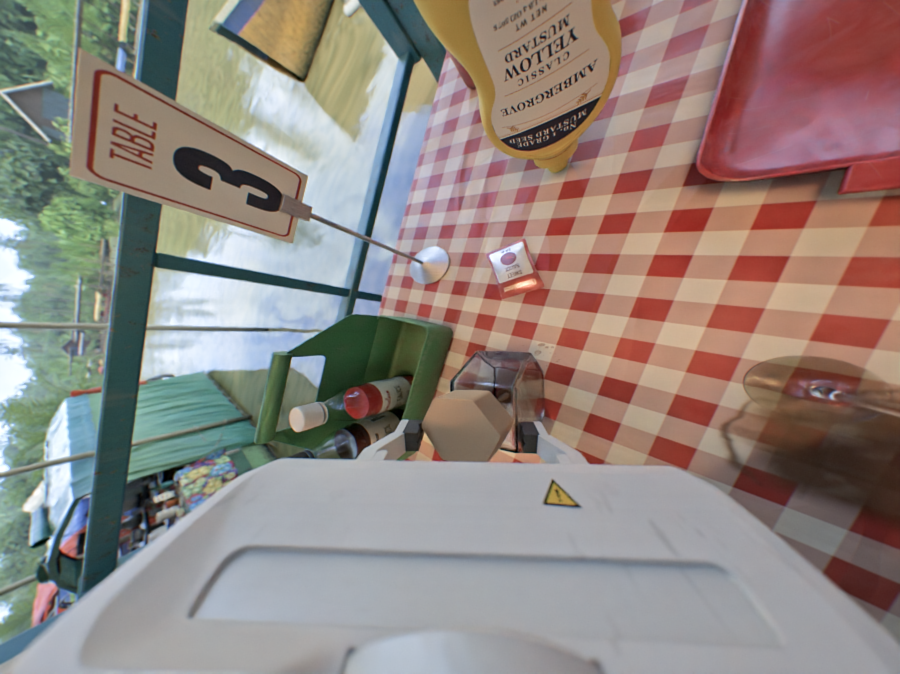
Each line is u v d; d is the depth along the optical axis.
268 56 3.053
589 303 0.214
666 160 0.190
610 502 0.081
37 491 4.551
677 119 0.188
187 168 0.128
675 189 0.186
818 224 0.148
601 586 0.059
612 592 0.058
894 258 0.133
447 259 0.299
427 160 0.333
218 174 0.138
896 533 0.129
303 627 0.051
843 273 0.142
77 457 2.518
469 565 0.064
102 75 0.101
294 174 0.166
